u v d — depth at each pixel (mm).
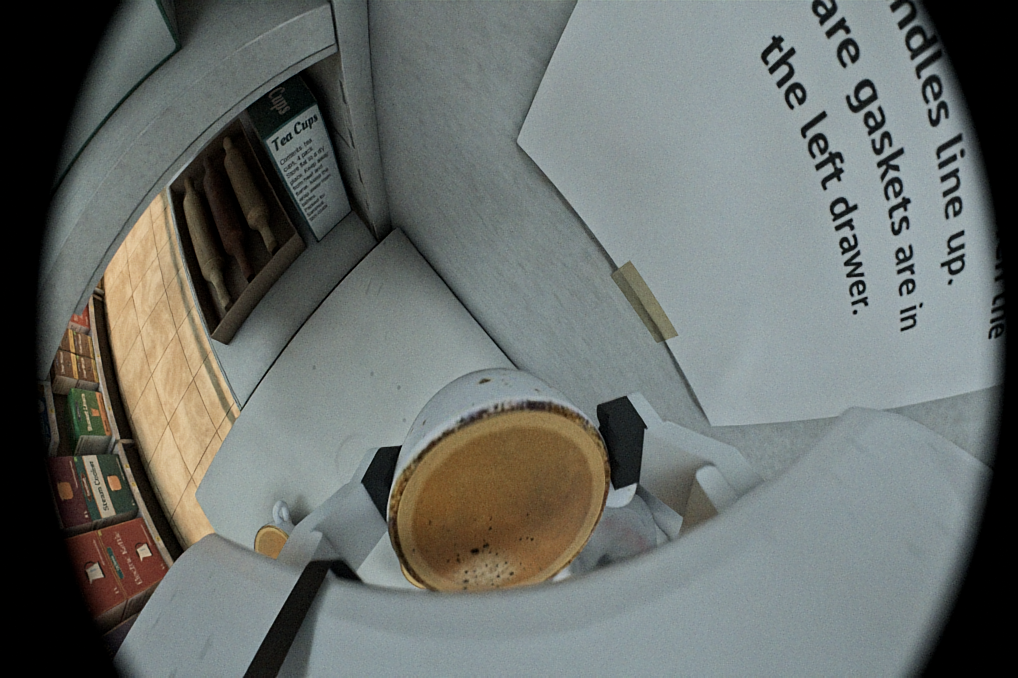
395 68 137
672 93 63
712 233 84
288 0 68
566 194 126
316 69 160
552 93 92
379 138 217
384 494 61
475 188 178
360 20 107
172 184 160
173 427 490
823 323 59
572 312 196
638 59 62
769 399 100
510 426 53
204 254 189
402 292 317
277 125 149
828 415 71
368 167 233
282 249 258
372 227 337
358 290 294
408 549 51
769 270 71
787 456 109
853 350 50
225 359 221
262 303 262
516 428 53
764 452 125
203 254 188
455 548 55
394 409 285
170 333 543
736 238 77
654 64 60
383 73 147
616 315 164
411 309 317
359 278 297
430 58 117
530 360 312
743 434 134
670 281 114
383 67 142
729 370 114
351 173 279
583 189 117
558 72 84
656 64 60
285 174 192
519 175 144
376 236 360
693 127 65
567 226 146
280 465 211
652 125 75
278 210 287
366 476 62
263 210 251
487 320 327
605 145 94
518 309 253
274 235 261
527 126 112
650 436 56
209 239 199
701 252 92
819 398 73
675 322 126
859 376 50
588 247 145
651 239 108
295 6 70
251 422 203
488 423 50
